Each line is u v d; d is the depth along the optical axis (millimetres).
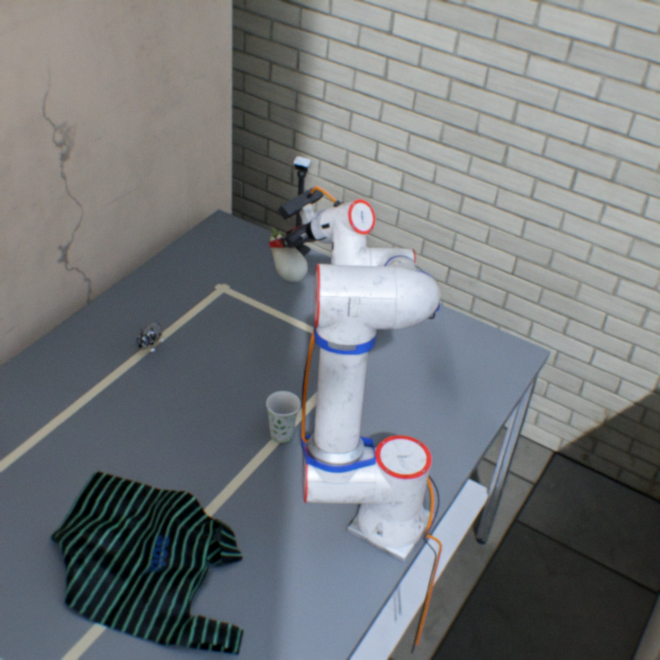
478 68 2712
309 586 1871
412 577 2636
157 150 2617
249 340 2435
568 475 3284
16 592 1812
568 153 2699
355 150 3130
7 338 2387
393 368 2392
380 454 1855
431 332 2515
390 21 2796
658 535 3108
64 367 2306
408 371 2388
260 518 1993
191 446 2137
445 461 2158
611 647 2769
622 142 2591
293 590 1861
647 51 2418
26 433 2130
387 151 3058
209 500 2020
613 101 2542
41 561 1870
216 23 2616
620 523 3135
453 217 3053
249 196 3534
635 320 2878
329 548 1946
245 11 3077
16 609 1784
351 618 1822
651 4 2354
